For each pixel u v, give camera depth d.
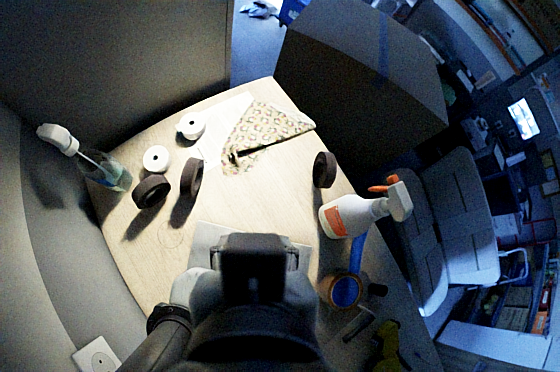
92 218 0.369
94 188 0.397
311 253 0.479
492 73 1.047
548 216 1.038
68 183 0.313
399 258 1.572
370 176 1.677
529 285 1.187
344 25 0.759
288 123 0.554
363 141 1.176
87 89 0.266
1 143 0.116
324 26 0.714
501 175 1.064
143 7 0.207
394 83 0.718
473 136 1.463
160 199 0.430
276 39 1.849
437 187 1.315
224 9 0.313
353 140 1.206
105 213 0.394
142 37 0.263
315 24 0.703
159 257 0.409
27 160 0.183
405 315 0.511
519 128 1.106
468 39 1.143
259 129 0.527
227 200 0.475
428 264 1.237
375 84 0.767
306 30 0.674
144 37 0.266
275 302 0.066
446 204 1.273
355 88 0.837
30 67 0.125
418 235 1.270
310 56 0.758
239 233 0.083
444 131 1.748
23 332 0.073
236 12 1.863
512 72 0.921
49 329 0.115
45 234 0.191
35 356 0.070
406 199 0.270
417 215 1.299
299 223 0.502
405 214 0.267
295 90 0.989
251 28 1.824
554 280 0.843
